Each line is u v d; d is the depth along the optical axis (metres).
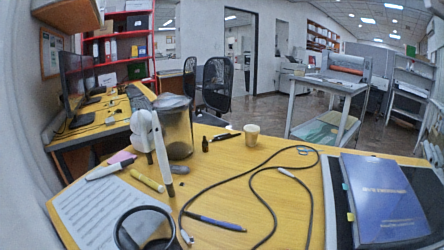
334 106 3.548
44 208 0.220
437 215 0.134
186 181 0.399
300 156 0.501
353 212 0.246
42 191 0.327
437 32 1.320
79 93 0.708
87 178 0.337
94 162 1.374
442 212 0.128
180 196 0.351
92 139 0.618
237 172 0.438
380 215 0.206
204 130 0.669
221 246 0.242
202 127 0.695
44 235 0.106
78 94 0.682
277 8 3.626
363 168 0.348
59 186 0.497
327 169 0.402
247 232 0.271
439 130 1.204
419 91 1.862
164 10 4.700
